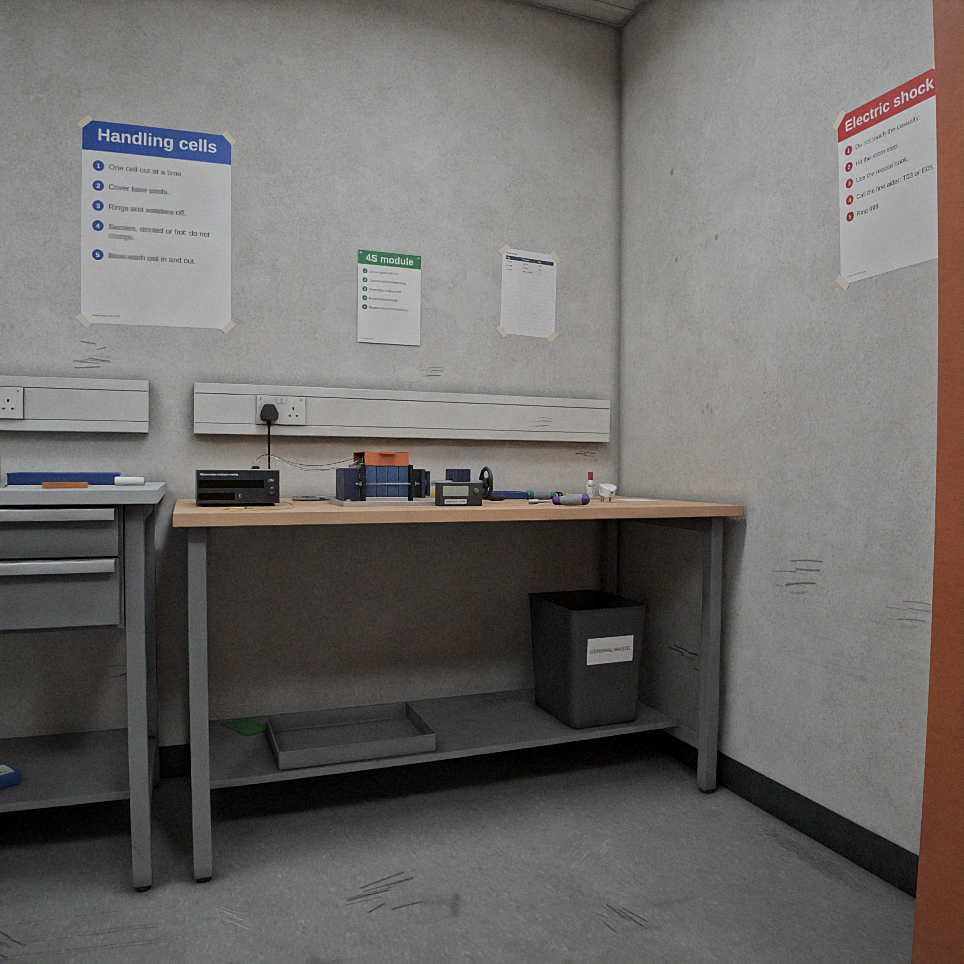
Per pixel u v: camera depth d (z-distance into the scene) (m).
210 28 2.249
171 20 2.208
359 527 2.465
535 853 1.853
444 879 1.729
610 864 1.800
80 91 2.125
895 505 1.696
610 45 2.756
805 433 1.953
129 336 2.198
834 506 1.863
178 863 1.770
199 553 1.668
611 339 2.787
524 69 2.632
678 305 2.462
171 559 2.258
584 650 2.218
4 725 2.101
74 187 2.130
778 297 2.039
